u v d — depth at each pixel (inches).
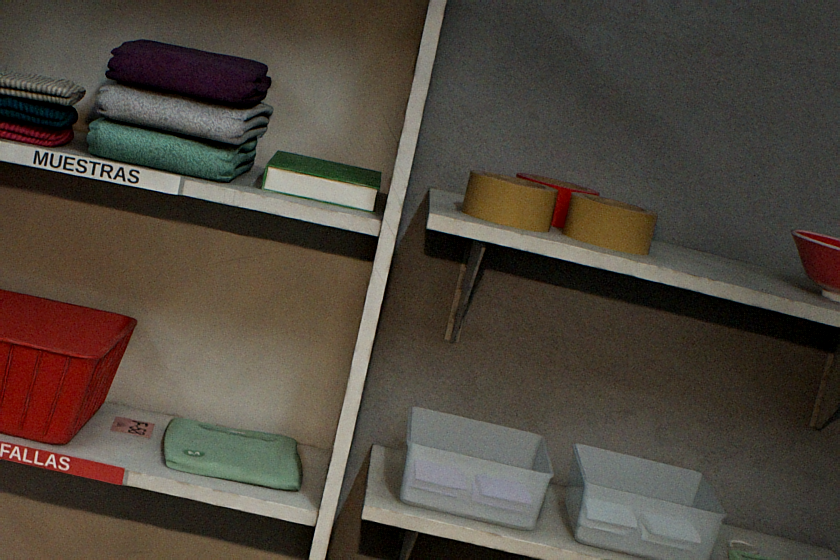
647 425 91.21
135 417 91.77
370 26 86.61
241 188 79.19
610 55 85.99
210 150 78.98
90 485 95.21
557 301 89.92
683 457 91.46
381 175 88.73
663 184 87.54
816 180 86.49
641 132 86.92
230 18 87.28
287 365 92.12
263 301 91.30
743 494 91.64
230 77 78.04
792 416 90.14
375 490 84.46
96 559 96.37
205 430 89.99
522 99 87.17
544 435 92.01
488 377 91.48
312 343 91.64
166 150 78.97
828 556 90.10
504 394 91.64
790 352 89.19
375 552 94.89
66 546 96.35
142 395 93.46
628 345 90.13
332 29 86.87
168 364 92.83
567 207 83.16
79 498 95.49
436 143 88.32
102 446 85.48
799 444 90.51
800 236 79.53
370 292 78.39
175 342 92.45
